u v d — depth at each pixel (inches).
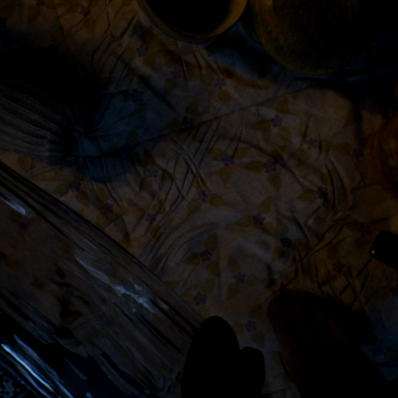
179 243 15.48
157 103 15.37
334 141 15.12
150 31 15.29
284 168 15.23
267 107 15.20
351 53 13.12
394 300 15.20
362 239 15.17
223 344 7.21
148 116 15.40
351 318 15.29
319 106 15.11
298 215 15.25
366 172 15.10
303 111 15.14
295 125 15.17
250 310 15.43
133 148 15.46
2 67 14.16
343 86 15.06
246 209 15.33
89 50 15.41
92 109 15.48
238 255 15.39
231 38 15.19
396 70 14.97
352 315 15.28
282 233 15.29
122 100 15.42
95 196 15.57
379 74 15.00
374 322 15.26
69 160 15.58
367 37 13.04
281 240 15.30
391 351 15.27
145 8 13.15
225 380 6.58
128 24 15.32
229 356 7.25
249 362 6.95
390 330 15.25
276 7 12.20
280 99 15.17
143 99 15.39
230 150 15.30
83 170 15.57
